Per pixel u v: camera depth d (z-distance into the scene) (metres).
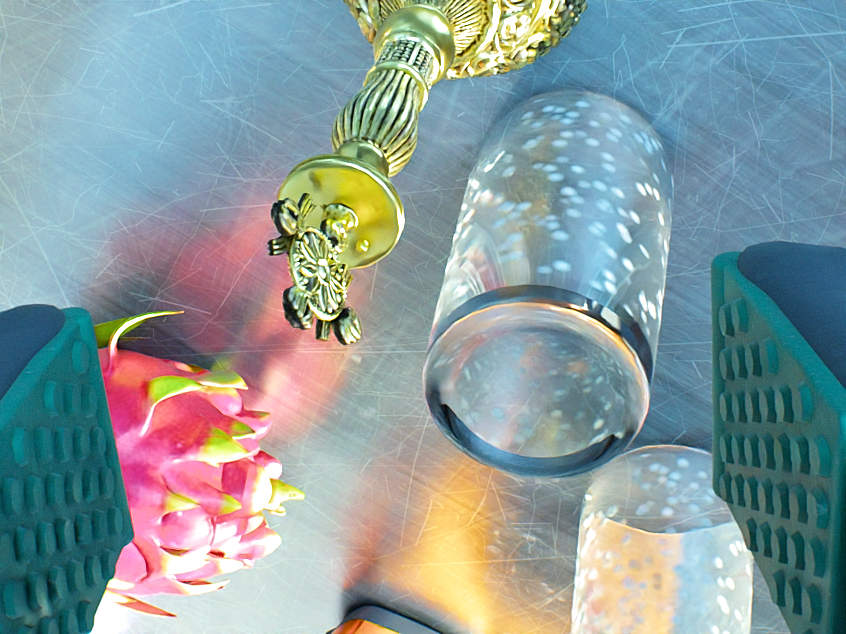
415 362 0.417
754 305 0.098
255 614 0.492
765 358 0.093
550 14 0.334
